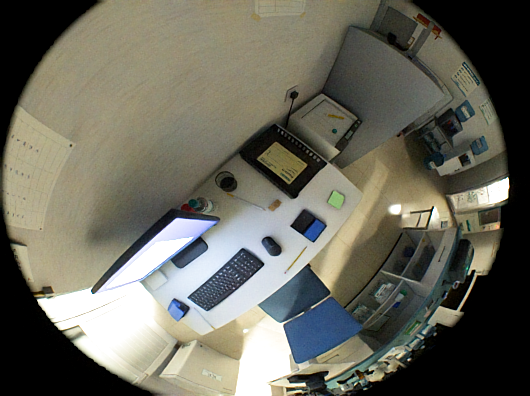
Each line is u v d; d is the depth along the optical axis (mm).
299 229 655
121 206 360
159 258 399
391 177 1466
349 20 284
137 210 446
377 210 1368
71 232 200
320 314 630
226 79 325
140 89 187
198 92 302
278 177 719
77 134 132
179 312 479
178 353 656
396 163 1517
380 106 644
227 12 138
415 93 381
